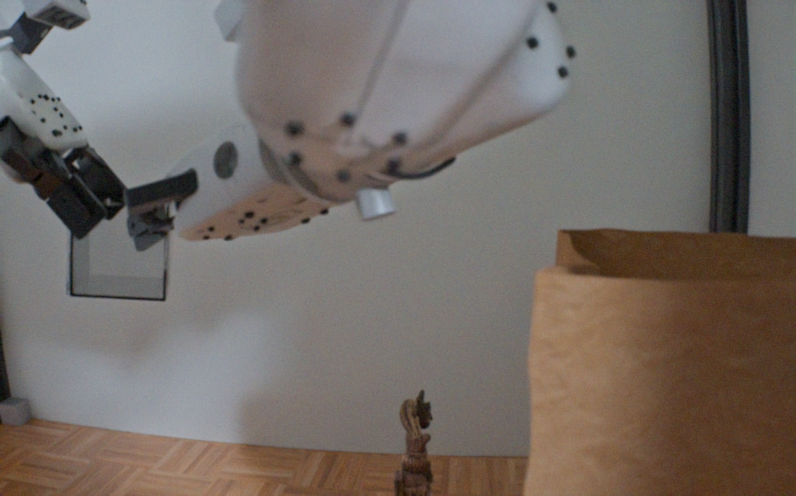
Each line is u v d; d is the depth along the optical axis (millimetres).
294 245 799
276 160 317
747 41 647
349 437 831
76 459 776
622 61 710
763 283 210
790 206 574
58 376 881
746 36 646
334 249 793
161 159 804
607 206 741
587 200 743
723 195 681
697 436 222
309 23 141
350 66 153
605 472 238
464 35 144
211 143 334
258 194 322
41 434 846
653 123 717
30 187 838
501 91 241
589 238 374
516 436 801
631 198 735
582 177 739
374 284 793
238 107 780
